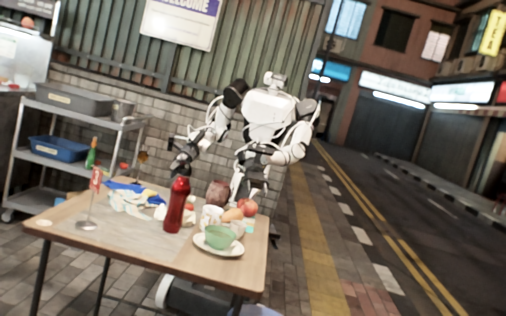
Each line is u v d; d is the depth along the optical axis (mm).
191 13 3220
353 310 3007
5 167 3008
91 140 3344
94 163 3058
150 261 1234
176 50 3297
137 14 3302
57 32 3354
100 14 3339
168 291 2356
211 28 3227
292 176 7715
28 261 2480
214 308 2261
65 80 3291
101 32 3336
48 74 3291
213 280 1231
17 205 2809
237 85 2350
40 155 2885
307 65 3305
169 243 1391
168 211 1468
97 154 3360
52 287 2290
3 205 2815
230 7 3257
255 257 1476
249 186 1818
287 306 2804
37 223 1271
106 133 3333
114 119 2890
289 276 3291
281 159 2093
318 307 2912
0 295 2103
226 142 3287
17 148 2825
